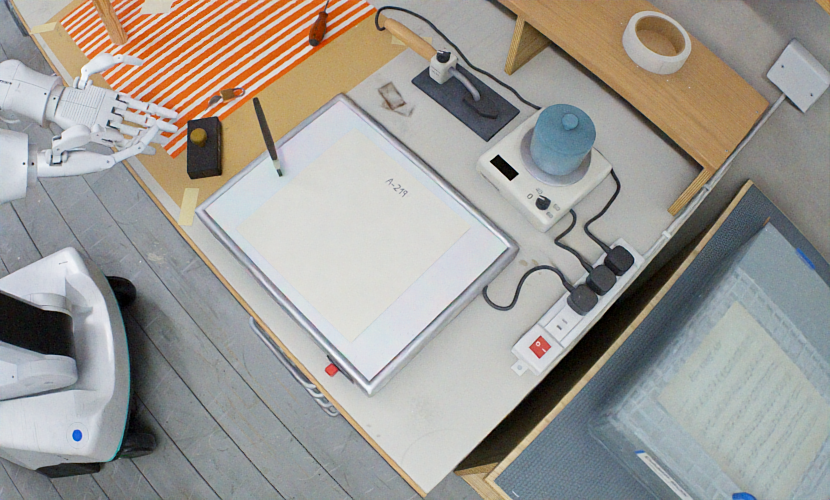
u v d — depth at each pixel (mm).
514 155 938
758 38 784
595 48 857
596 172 932
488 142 996
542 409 1090
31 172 659
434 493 1651
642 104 827
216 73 1033
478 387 861
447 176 973
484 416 847
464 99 1003
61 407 1329
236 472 1654
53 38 1072
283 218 896
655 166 991
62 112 768
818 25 662
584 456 825
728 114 828
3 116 758
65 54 1056
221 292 1834
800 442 780
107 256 1865
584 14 881
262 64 1041
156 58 1046
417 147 989
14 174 638
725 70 858
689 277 920
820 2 444
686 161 998
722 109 830
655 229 951
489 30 1080
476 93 990
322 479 1657
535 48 1032
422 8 1094
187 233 930
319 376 860
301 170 924
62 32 1077
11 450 1315
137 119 820
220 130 984
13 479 1597
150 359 1756
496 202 959
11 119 774
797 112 815
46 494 1592
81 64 1045
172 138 986
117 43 1048
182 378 1741
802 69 720
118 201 1931
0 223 1896
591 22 876
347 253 879
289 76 1033
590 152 944
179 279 1845
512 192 920
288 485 1647
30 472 1612
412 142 992
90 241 1881
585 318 865
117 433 1424
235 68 1038
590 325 895
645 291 1263
